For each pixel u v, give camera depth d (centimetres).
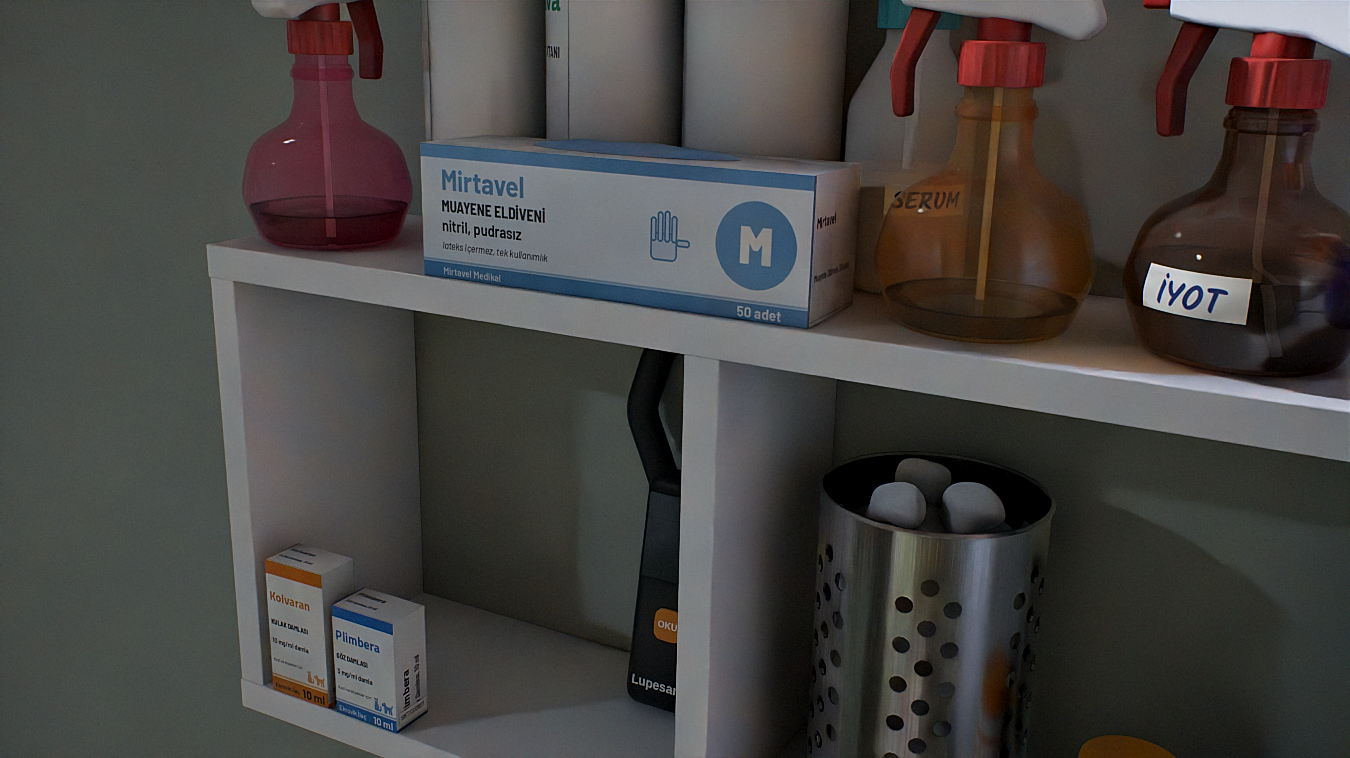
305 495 73.7
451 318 78.6
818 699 59.3
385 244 67.9
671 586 69.4
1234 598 59.7
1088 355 48.5
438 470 82.1
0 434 104.4
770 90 56.8
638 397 70.3
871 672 55.6
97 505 100.4
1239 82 45.6
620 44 59.9
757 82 56.7
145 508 97.6
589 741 68.1
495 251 58.0
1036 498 58.9
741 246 52.0
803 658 68.7
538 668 75.6
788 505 63.2
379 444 78.8
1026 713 57.7
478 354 78.3
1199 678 61.4
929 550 53.0
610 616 78.0
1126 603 62.2
